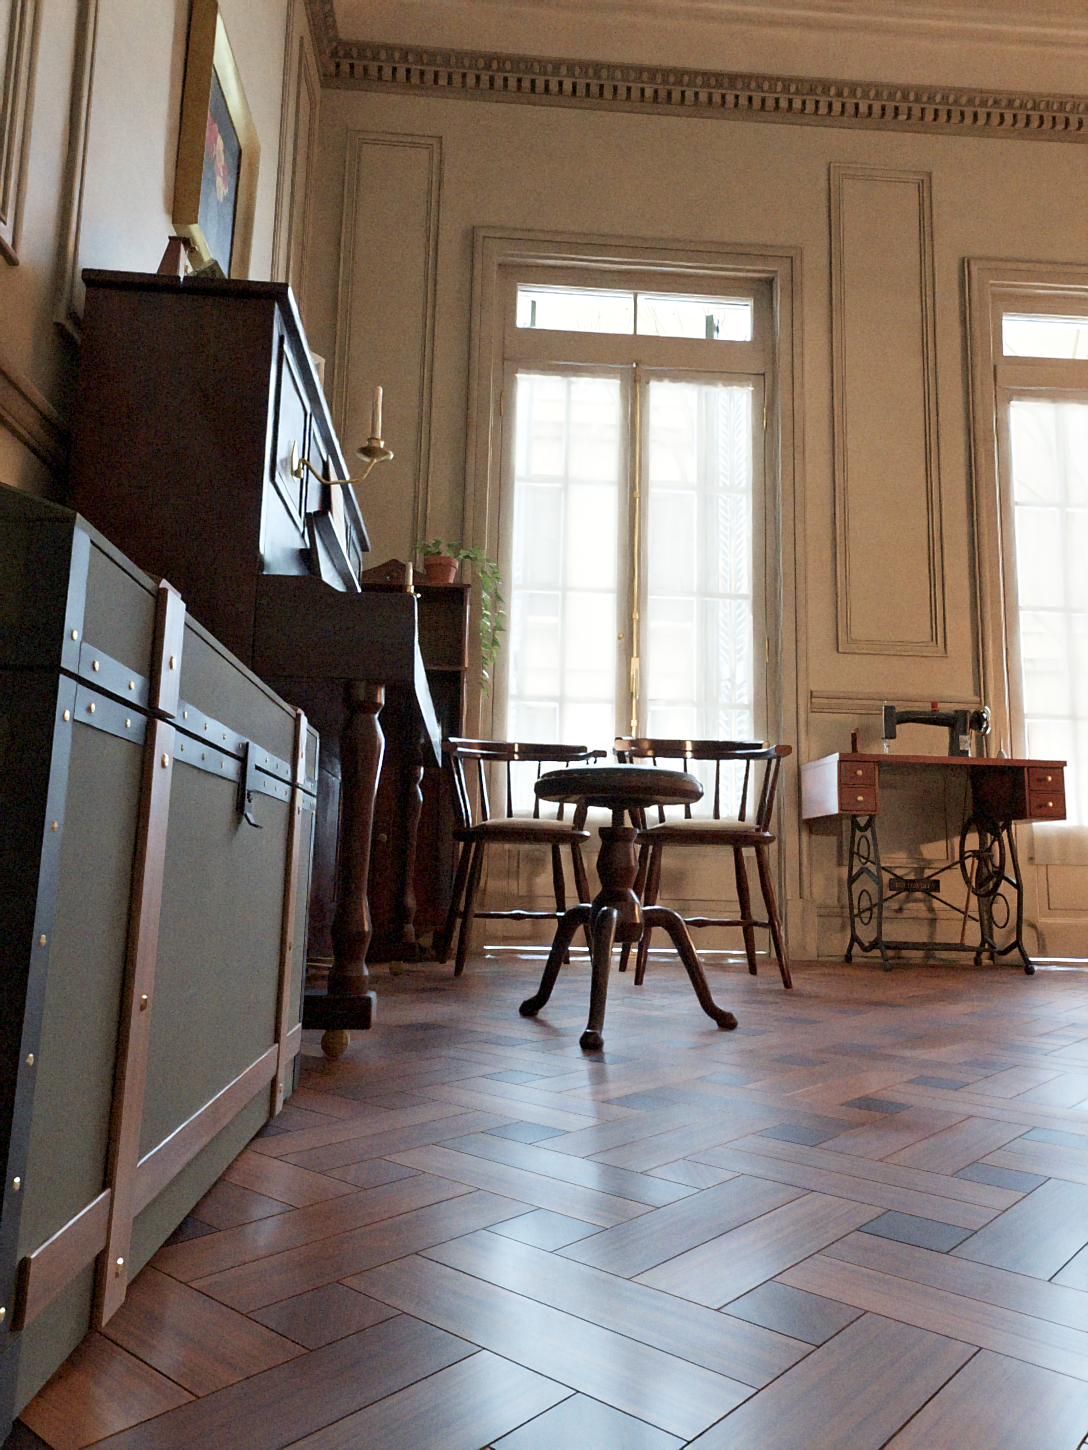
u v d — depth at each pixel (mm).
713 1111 1308
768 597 4195
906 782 4066
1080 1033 2127
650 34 4368
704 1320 690
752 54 4416
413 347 4192
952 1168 1077
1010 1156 1134
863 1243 846
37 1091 533
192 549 1711
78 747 569
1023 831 4123
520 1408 572
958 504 4267
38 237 1705
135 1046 664
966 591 4210
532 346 4273
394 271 4237
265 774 1083
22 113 1621
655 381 4287
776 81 4431
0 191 1557
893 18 4324
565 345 4285
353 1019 1614
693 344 4348
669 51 4393
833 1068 1636
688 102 4433
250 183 2948
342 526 2527
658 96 4413
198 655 802
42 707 535
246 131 2893
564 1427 554
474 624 4012
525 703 4029
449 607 3968
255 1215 877
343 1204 910
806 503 4194
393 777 3585
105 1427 546
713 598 4187
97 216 1952
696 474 4235
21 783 528
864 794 3571
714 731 4075
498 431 4217
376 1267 768
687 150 4425
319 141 4300
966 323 4380
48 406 1692
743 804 3265
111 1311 642
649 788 1908
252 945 1038
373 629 1713
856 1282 763
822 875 3983
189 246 2032
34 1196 536
